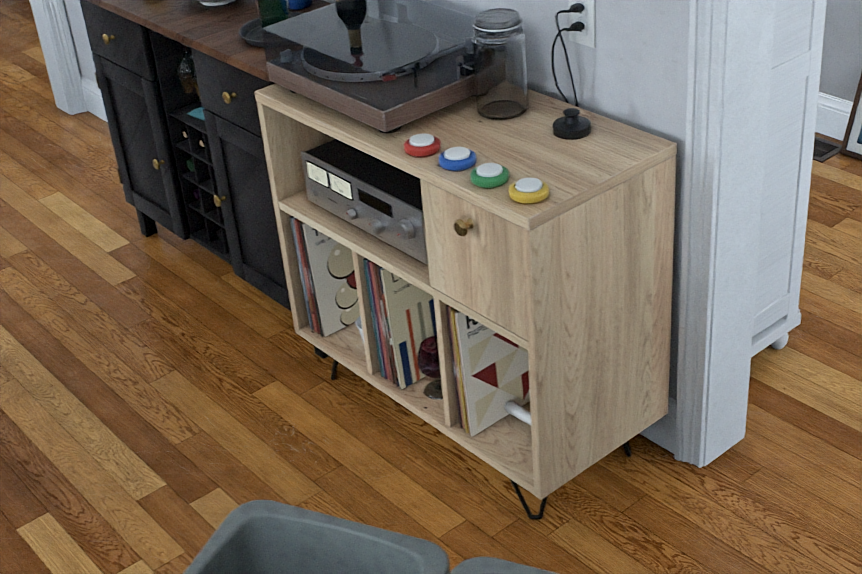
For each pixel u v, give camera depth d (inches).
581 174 89.04
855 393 114.24
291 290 117.86
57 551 104.48
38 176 168.47
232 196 125.35
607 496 105.11
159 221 143.05
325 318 117.98
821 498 102.70
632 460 108.82
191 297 138.16
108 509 108.63
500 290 90.48
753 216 97.25
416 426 115.34
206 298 137.72
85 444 116.84
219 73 115.95
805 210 112.90
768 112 93.53
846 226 140.17
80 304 138.76
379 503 106.65
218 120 120.19
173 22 121.05
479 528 103.03
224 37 116.14
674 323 102.86
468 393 102.02
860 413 111.71
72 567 102.68
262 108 107.64
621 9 92.97
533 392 92.42
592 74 98.36
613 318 95.17
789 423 111.36
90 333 133.43
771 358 119.94
